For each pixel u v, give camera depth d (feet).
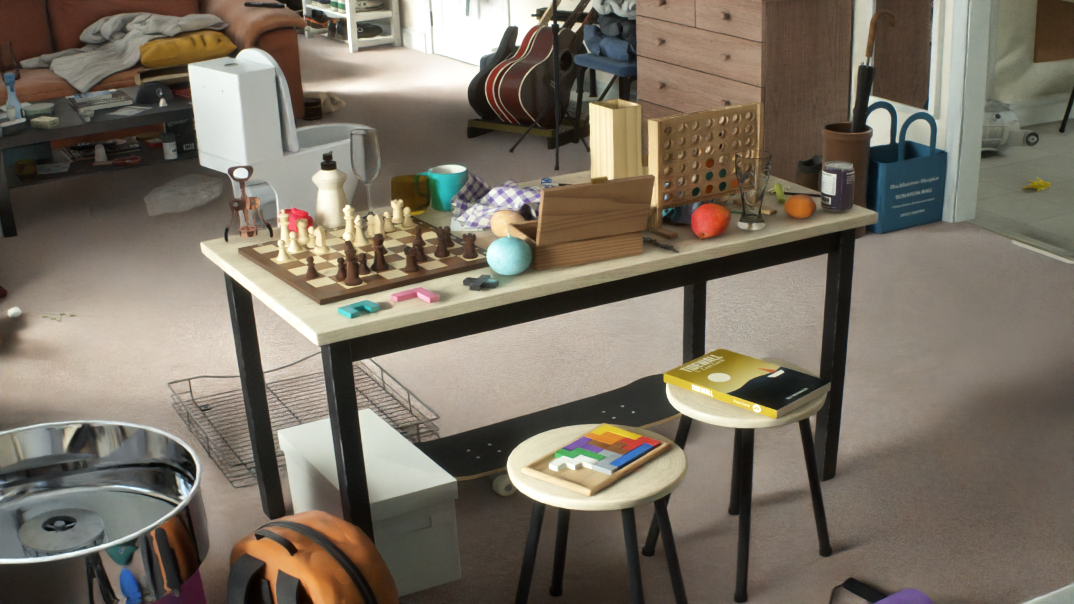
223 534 9.807
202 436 11.058
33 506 8.213
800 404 8.455
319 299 7.922
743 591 8.811
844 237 9.363
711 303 13.796
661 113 18.040
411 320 7.808
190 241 16.122
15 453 8.145
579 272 8.322
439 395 11.953
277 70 15.155
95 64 19.796
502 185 9.829
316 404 11.782
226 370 12.564
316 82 24.360
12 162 17.422
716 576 9.143
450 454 10.348
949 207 15.948
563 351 12.770
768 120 16.386
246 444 11.152
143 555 7.036
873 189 15.526
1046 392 11.608
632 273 8.449
